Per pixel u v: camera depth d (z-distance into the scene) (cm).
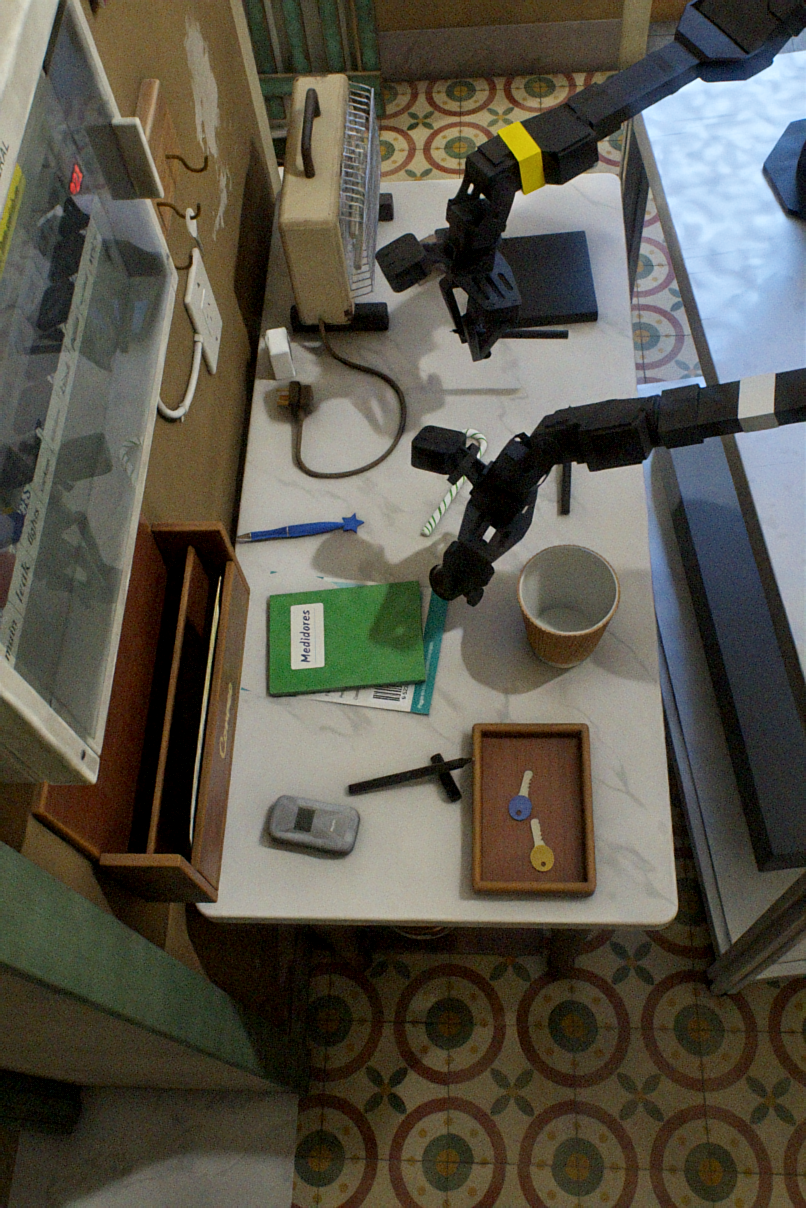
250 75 145.5
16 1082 154.5
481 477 106.8
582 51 271.1
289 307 143.8
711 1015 175.5
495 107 273.5
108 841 87.7
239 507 136.7
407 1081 174.9
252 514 129.8
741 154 145.3
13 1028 103.6
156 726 100.3
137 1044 113.3
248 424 142.0
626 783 111.5
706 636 184.5
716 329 132.7
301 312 135.5
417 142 270.2
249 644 122.1
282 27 252.4
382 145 270.7
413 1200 167.3
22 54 56.2
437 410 134.4
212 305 121.4
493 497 107.5
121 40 94.5
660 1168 166.5
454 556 105.7
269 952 152.8
